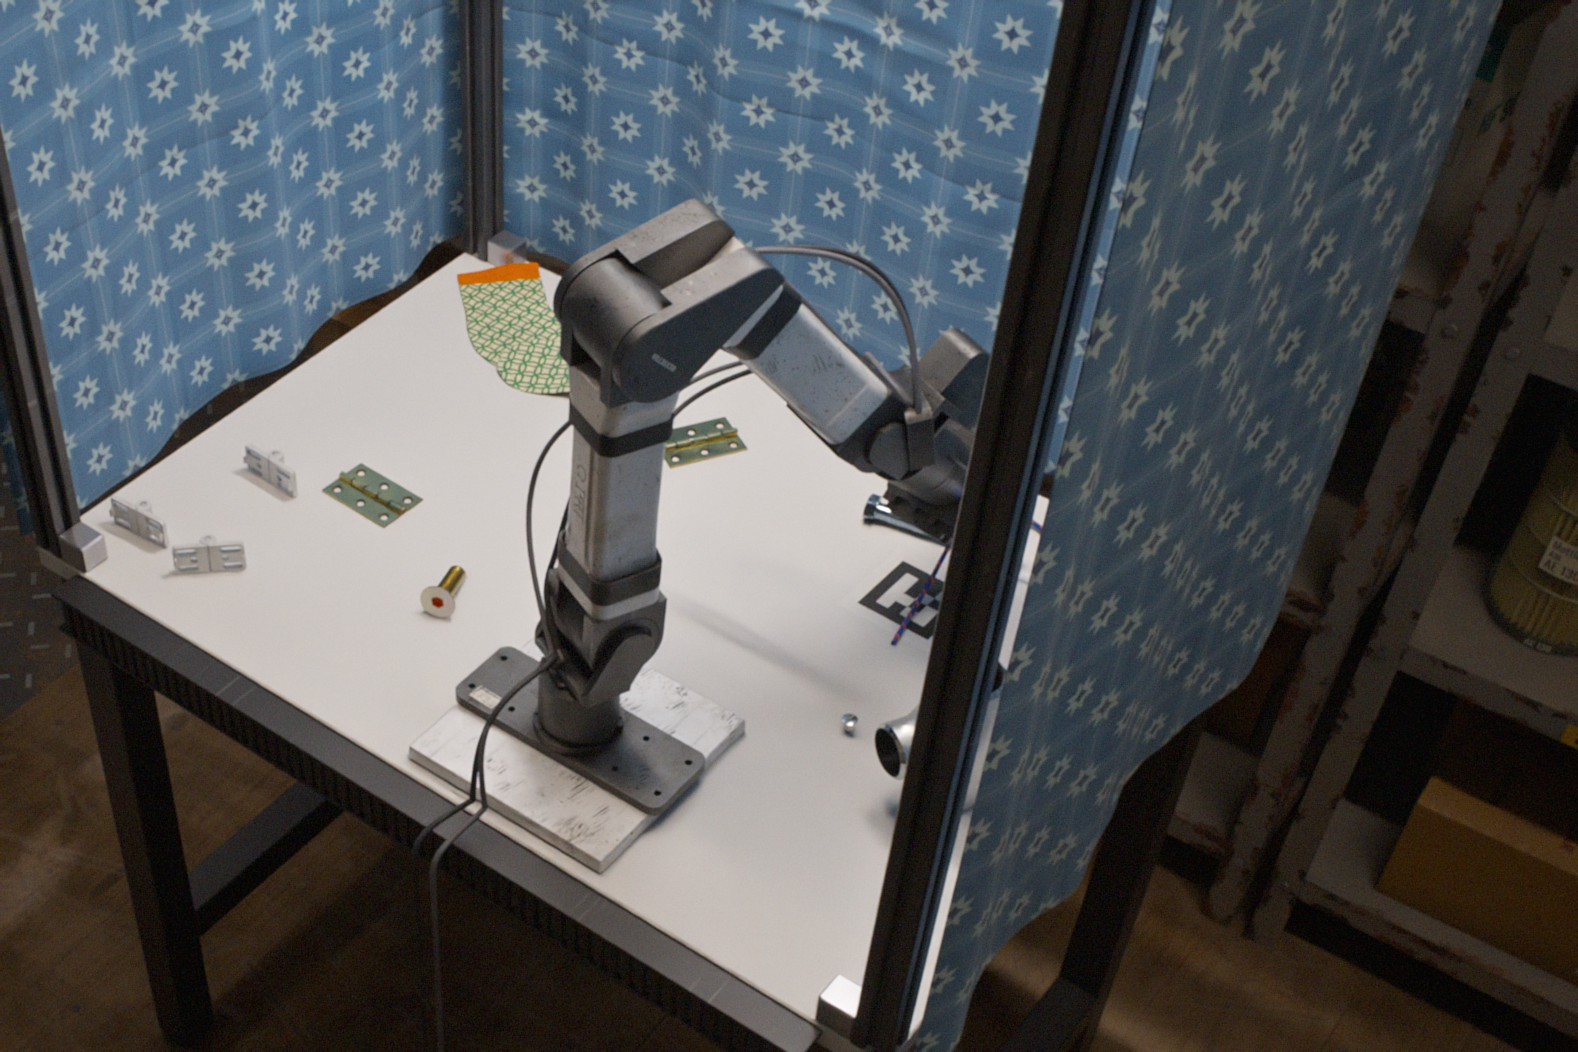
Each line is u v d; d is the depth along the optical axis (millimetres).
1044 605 1098
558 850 1546
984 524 1078
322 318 2001
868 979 1368
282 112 1810
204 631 1707
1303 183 1161
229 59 1712
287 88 1806
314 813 2267
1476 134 1827
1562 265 1719
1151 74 1560
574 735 1567
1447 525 1929
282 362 1953
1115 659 1313
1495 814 2175
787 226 1861
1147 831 1910
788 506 1819
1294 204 1166
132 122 1677
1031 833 1389
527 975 2370
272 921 2423
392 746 1619
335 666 1680
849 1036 1425
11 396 1655
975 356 1512
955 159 1695
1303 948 2400
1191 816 2369
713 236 1354
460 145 2036
